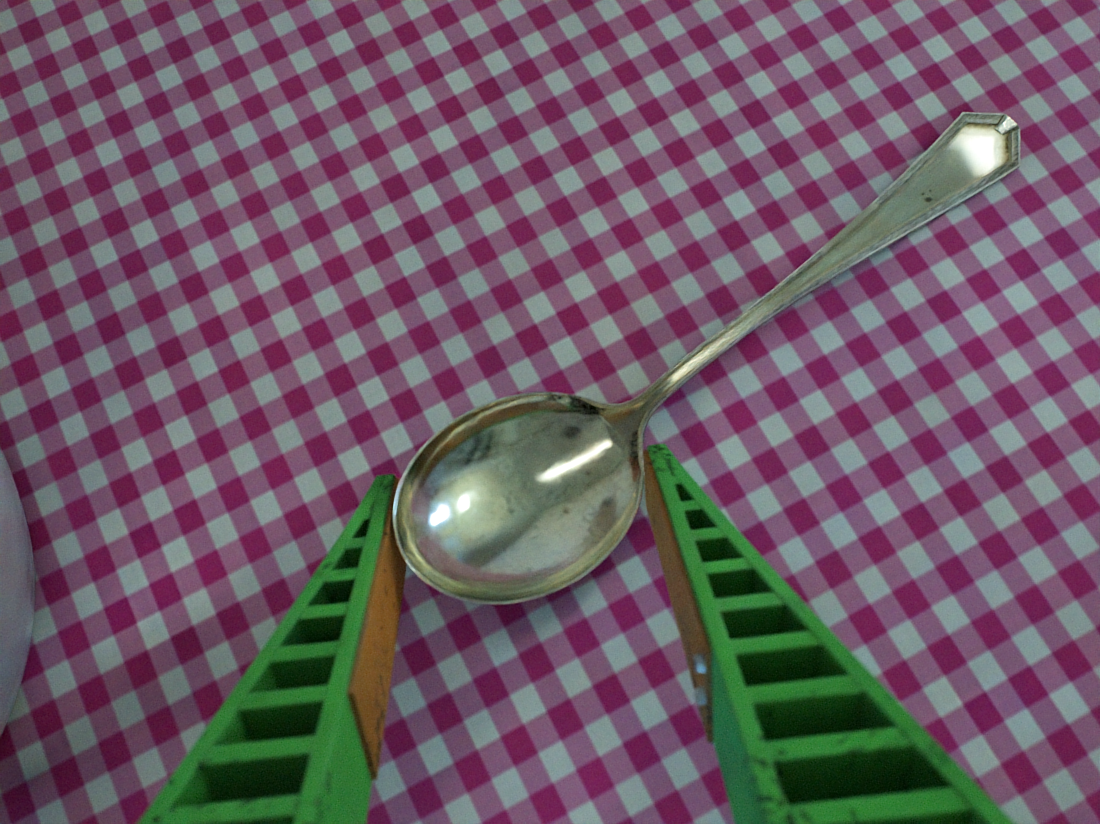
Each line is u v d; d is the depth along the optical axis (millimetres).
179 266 223
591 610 196
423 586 199
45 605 202
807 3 234
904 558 196
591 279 217
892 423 204
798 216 219
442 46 236
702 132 226
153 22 242
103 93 237
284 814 113
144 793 190
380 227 223
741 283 215
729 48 232
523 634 195
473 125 229
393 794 188
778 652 131
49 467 211
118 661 198
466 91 232
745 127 226
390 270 220
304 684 142
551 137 227
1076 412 203
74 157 232
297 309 218
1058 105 223
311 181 227
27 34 243
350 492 206
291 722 132
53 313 221
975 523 197
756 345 210
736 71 230
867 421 204
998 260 213
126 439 211
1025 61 227
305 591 156
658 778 187
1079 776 183
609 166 225
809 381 207
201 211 227
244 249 223
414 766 189
